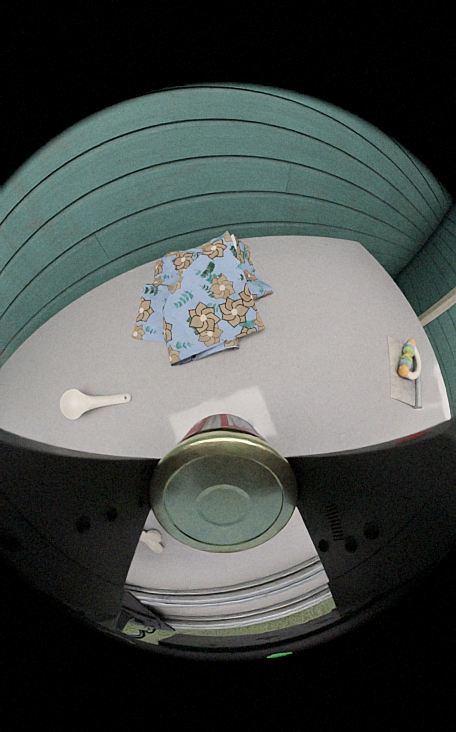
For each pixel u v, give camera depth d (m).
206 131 0.102
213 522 0.060
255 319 0.226
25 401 0.215
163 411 0.214
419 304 0.662
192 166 0.199
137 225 0.314
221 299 0.216
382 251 0.607
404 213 0.256
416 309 0.699
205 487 0.062
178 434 0.205
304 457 0.064
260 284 0.260
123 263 0.410
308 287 0.274
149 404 0.216
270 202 0.349
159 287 0.235
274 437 0.202
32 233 0.133
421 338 0.247
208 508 0.061
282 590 0.096
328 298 0.267
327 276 0.286
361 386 0.217
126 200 0.230
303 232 0.488
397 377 0.215
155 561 0.140
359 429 0.198
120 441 0.201
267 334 0.244
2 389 0.223
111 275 0.427
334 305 0.262
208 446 0.064
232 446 0.064
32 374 0.234
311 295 0.268
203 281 0.206
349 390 0.216
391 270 0.835
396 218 0.316
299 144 0.128
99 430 0.204
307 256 0.305
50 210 0.122
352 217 0.392
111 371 0.231
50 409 0.212
